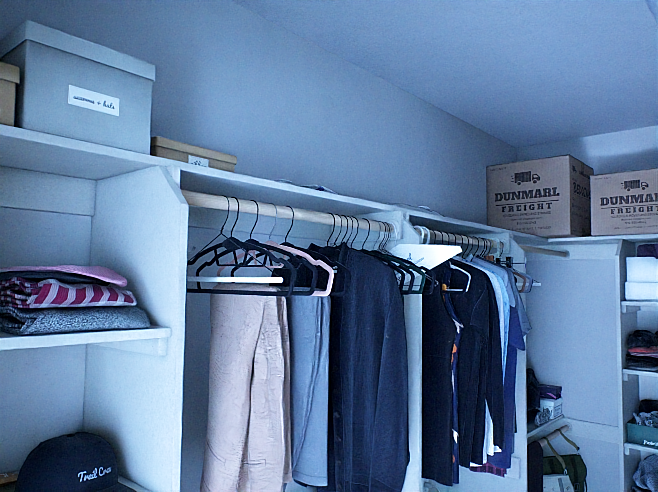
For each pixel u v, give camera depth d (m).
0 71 0.910
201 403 1.540
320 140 1.973
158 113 1.464
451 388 1.736
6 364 1.161
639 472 2.623
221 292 1.280
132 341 1.113
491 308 1.796
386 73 2.234
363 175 2.168
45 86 0.969
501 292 1.886
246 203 1.291
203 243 1.563
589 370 3.054
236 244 1.212
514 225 2.916
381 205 1.746
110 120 1.061
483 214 3.017
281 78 1.829
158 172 1.120
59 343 0.892
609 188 2.729
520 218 2.897
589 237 2.821
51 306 0.914
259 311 1.237
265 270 1.745
